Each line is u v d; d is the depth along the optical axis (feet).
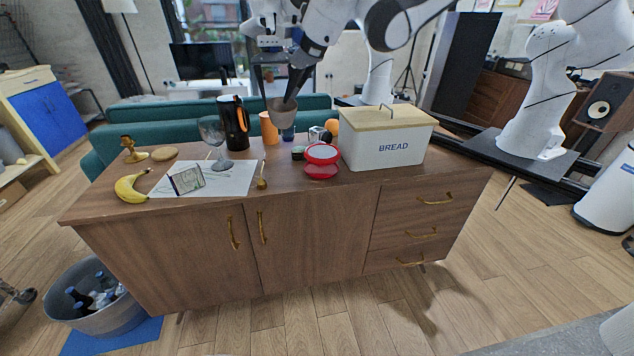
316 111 4.590
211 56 9.561
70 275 3.509
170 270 2.664
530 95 2.421
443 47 6.382
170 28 9.428
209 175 2.536
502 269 4.473
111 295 3.214
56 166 7.024
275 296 4.029
